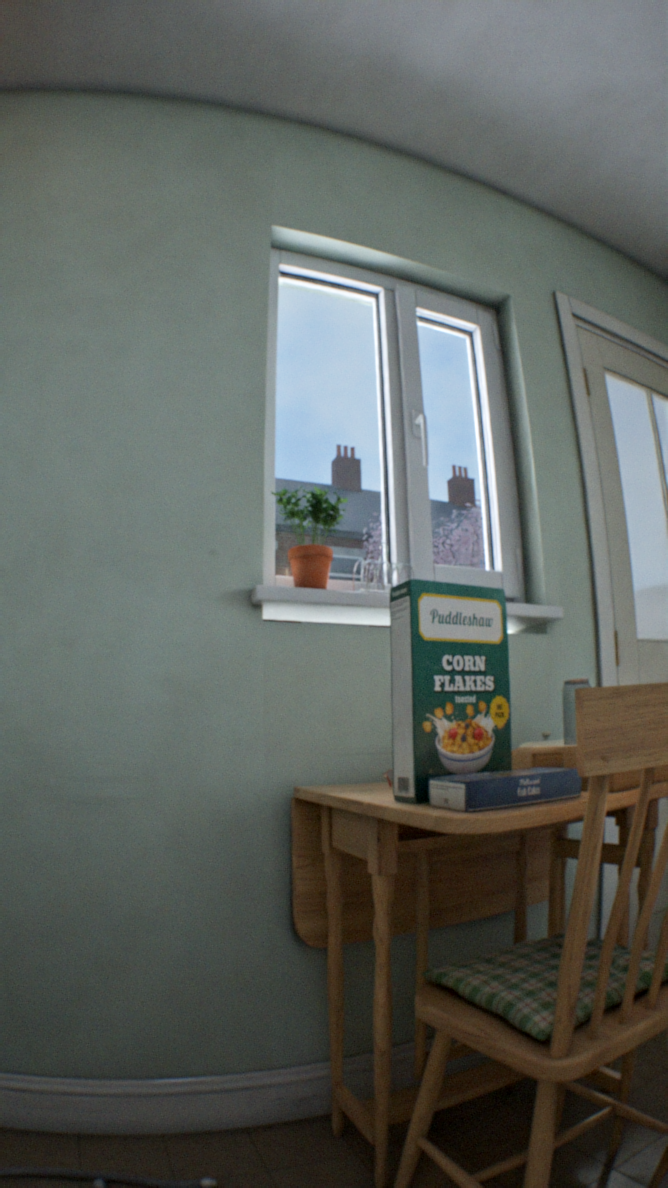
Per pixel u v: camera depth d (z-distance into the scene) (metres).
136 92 1.483
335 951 1.204
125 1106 1.074
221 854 1.281
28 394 1.271
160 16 1.225
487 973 0.868
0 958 1.061
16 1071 1.014
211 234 1.500
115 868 1.194
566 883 1.589
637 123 1.518
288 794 1.355
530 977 0.816
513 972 0.855
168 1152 1.016
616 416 1.982
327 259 1.722
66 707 1.212
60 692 1.212
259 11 1.256
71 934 1.132
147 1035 1.146
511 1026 0.739
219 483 1.408
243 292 1.506
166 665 1.304
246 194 1.560
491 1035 0.722
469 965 0.922
